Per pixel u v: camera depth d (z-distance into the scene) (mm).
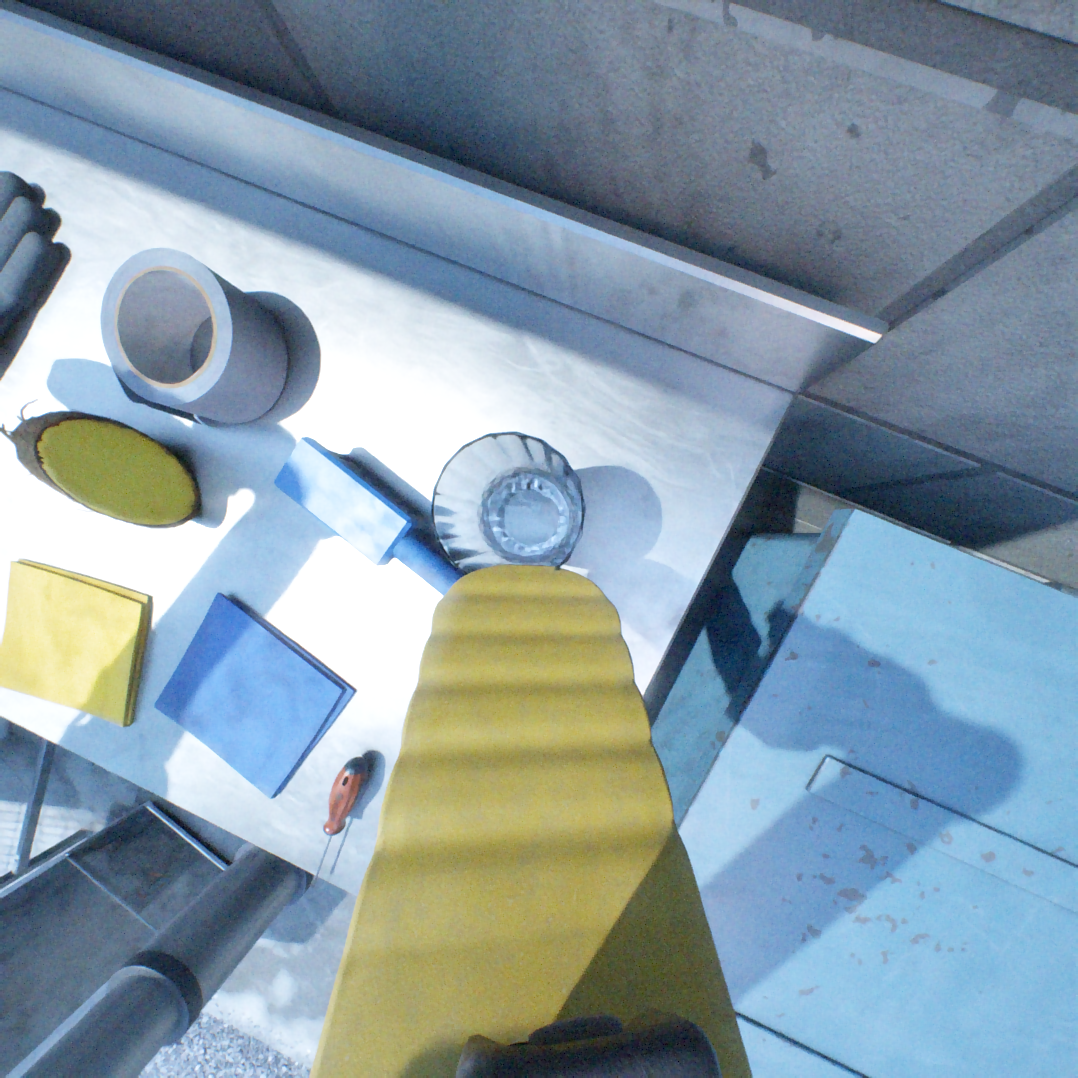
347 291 268
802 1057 246
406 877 84
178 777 333
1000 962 227
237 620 301
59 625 322
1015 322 178
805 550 257
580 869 89
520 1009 71
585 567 271
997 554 464
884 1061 243
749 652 269
